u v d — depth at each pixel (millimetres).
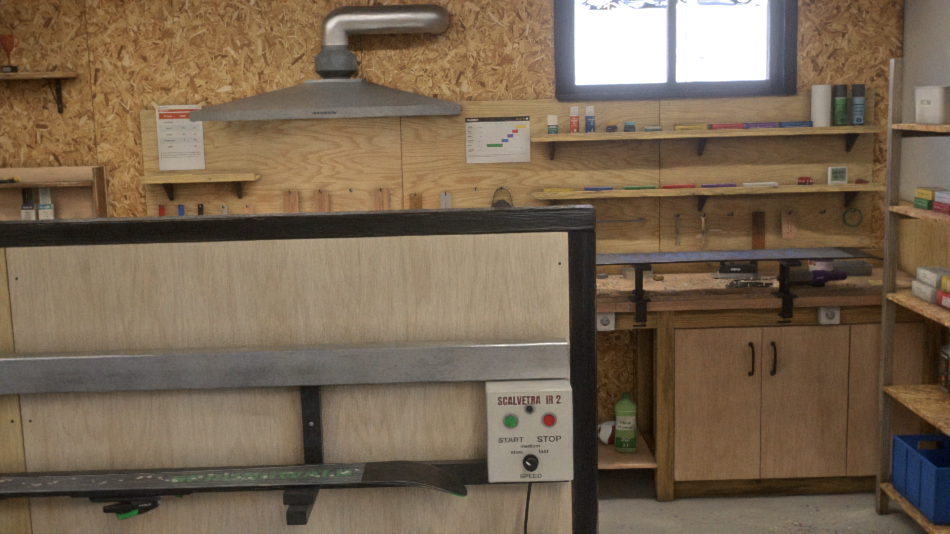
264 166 4996
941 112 3911
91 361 2289
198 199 5017
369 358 2294
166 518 2419
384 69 4953
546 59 4952
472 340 2335
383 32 4758
